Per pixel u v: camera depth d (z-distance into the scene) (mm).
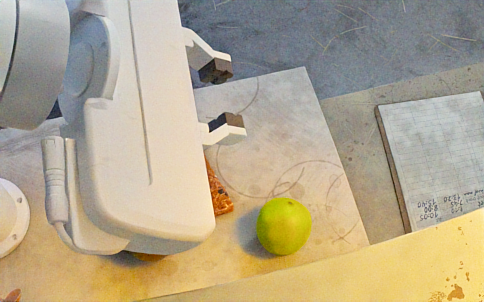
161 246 299
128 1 349
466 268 278
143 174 298
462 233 291
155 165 302
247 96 849
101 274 707
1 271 718
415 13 2091
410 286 278
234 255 706
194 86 1989
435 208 856
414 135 941
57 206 270
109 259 719
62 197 274
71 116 324
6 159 823
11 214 736
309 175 762
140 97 320
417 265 285
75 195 281
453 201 858
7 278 711
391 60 1971
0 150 834
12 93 269
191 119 332
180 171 310
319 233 711
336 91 1918
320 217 724
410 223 848
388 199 883
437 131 940
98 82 305
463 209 847
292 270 293
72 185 282
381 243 296
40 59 271
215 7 2199
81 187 283
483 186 865
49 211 270
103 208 272
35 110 281
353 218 717
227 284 293
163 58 342
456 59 1944
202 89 865
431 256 286
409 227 845
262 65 2014
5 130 854
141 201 285
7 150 833
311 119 814
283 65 2005
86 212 279
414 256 288
